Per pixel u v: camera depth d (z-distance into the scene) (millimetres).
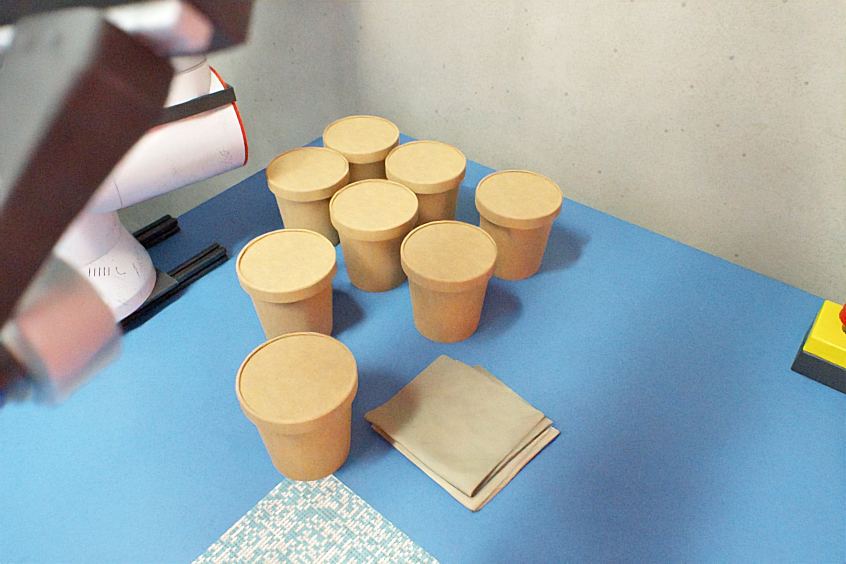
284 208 773
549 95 891
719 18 709
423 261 645
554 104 894
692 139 803
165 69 144
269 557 519
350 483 571
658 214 891
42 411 628
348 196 731
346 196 731
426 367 673
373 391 649
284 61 1185
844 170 718
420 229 685
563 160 936
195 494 563
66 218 144
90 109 134
